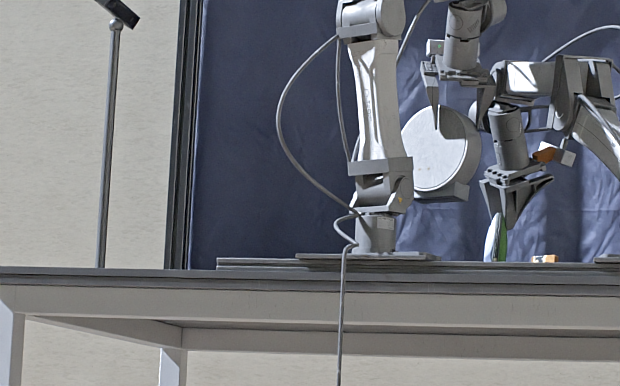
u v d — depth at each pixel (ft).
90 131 12.173
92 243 12.018
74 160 12.166
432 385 11.207
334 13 11.138
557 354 10.155
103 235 9.562
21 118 12.337
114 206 12.023
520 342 10.227
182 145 11.079
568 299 7.619
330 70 11.075
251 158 11.122
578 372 10.970
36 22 12.442
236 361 11.588
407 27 10.965
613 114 8.492
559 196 10.531
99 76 12.230
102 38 12.277
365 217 8.124
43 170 12.217
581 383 10.953
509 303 7.687
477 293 7.705
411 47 10.932
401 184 8.168
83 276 8.224
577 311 7.599
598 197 10.462
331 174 10.949
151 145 12.030
